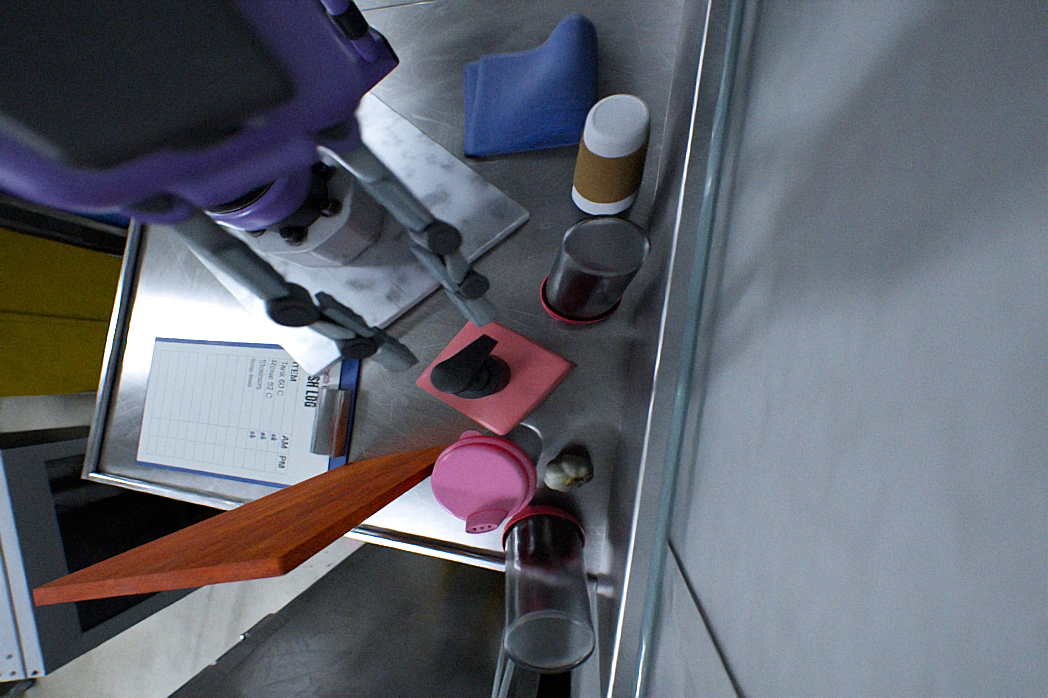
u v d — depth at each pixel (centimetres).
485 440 21.7
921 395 5.6
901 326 6.2
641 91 31.3
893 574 5.7
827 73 9.8
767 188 12.5
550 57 30.8
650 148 30.9
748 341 12.2
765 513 9.6
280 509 20.4
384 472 25.2
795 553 8.1
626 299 30.5
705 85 18.7
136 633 152.2
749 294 12.7
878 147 7.4
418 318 34.5
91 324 128.1
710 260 18.0
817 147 9.7
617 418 30.1
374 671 59.1
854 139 8.2
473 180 32.3
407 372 34.4
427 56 36.1
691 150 18.6
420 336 34.3
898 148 6.9
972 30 5.7
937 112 6.1
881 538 6.0
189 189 5.7
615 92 31.8
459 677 59.4
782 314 10.2
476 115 33.8
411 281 33.0
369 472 26.6
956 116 5.8
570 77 29.9
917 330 5.9
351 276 34.3
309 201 28.4
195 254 38.6
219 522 20.4
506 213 31.4
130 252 42.1
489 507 20.3
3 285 108.3
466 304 12.5
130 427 41.3
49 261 116.5
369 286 33.9
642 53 31.5
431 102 35.7
